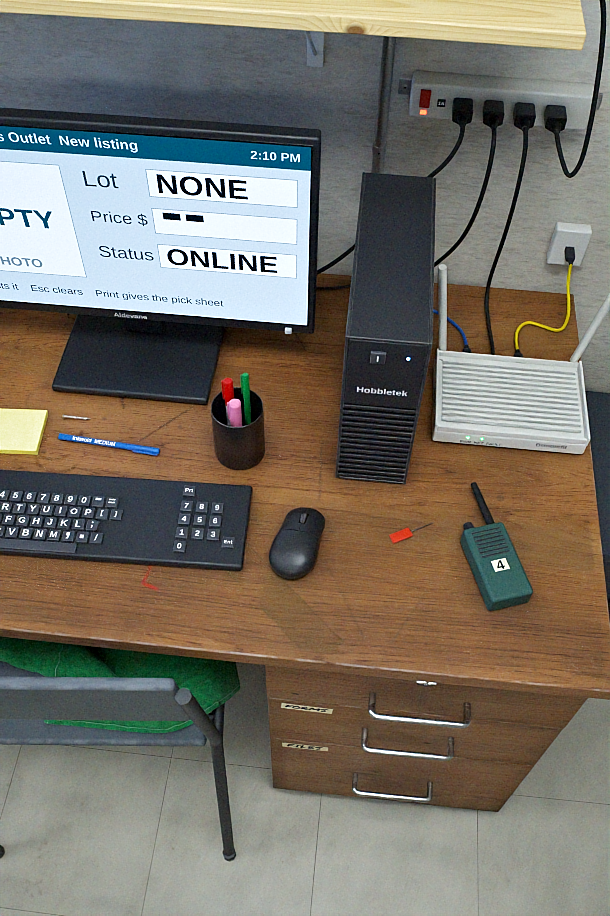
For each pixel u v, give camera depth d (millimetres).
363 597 1123
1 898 1572
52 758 1723
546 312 1431
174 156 1038
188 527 1162
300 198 1068
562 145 1259
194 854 1622
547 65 1164
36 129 1026
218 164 1040
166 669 1360
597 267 1434
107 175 1070
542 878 1605
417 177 1169
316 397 1318
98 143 1033
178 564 1134
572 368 1320
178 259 1170
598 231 1375
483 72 1182
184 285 1208
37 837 1635
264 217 1098
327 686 1190
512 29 883
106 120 1016
